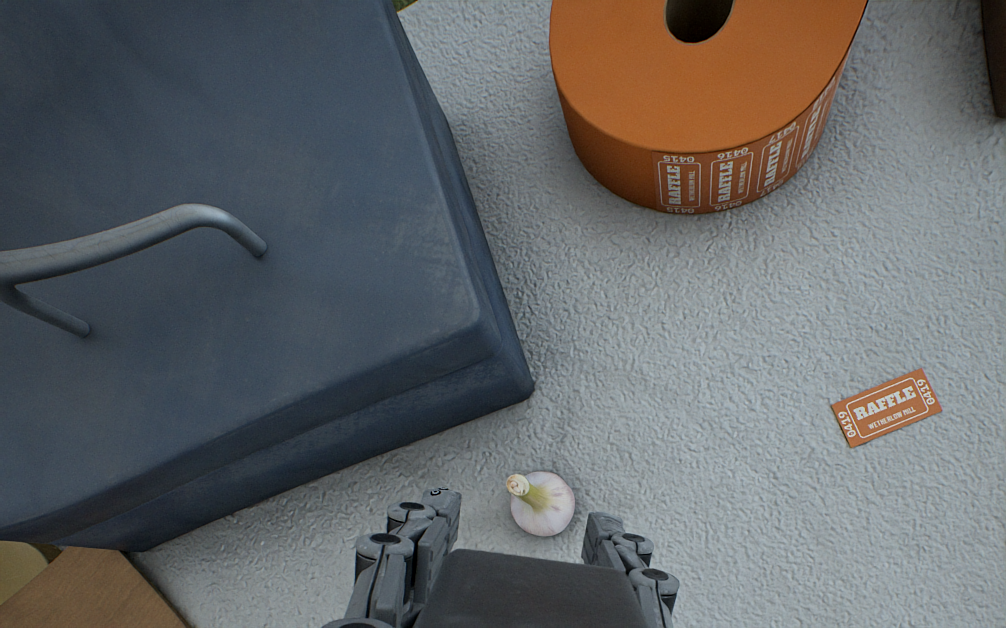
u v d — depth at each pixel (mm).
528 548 330
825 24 267
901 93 310
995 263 298
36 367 277
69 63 277
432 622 73
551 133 340
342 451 322
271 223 261
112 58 275
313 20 262
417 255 248
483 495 336
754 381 315
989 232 299
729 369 317
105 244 235
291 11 263
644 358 325
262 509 357
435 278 246
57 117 278
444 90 353
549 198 338
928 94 307
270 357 257
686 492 318
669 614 163
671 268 325
